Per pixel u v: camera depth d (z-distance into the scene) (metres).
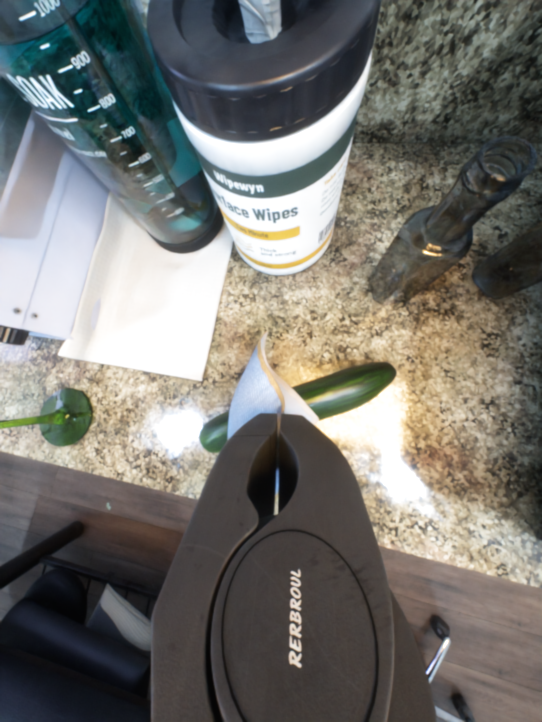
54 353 0.274
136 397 0.253
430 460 0.210
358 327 0.236
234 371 0.244
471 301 0.227
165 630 0.053
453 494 0.204
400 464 0.212
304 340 0.241
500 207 0.238
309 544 0.069
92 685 0.507
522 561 0.191
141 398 0.252
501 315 0.222
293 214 0.166
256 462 0.109
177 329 0.259
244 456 0.103
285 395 0.197
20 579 1.150
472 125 0.236
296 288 0.250
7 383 0.275
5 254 0.176
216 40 0.108
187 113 0.118
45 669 0.519
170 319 0.260
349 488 0.087
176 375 0.250
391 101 0.227
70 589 0.869
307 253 0.222
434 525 0.202
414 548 0.201
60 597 0.854
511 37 0.180
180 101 0.114
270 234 0.185
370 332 0.234
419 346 0.226
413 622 0.936
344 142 0.139
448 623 0.922
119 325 0.268
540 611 0.895
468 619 0.917
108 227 0.255
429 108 0.228
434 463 0.209
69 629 0.775
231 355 0.248
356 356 0.232
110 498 1.159
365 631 0.053
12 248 0.180
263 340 0.220
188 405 0.245
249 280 0.259
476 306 0.226
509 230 0.233
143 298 0.269
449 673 0.899
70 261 0.223
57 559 0.962
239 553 0.067
